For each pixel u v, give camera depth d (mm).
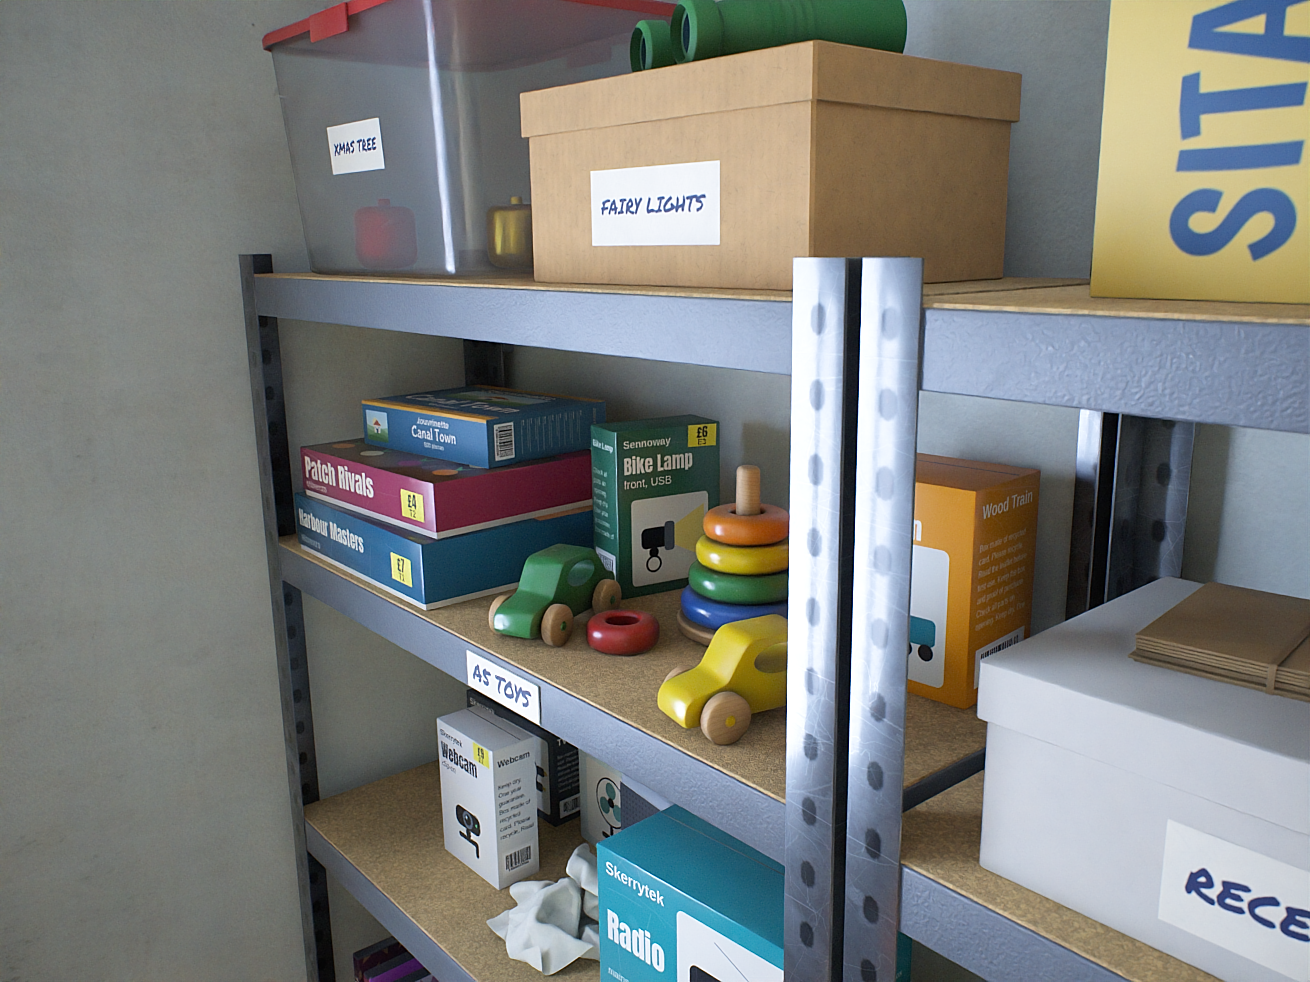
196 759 1207
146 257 1092
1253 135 454
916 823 595
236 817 1248
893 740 548
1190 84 469
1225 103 460
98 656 1124
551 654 845
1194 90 469
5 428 1037
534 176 778
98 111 1044
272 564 1186
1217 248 471
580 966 980
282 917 1305
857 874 581
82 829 1141
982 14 788
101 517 1104
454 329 819
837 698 576
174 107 1087
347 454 1068
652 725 720
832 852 595
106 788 1150
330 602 1083
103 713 1136
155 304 1105
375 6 860
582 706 764
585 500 1057
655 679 795
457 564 959
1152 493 724
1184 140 475
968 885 538
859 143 618
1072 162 754
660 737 704
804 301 549
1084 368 443
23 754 1093
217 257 1136
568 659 835
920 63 638
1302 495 674
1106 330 433
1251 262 462
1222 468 708
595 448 972
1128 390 430
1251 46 449
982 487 713
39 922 1129
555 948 976
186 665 1183
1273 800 435
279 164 1161
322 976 1322
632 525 959
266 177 1155
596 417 1080
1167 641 514
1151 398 424
